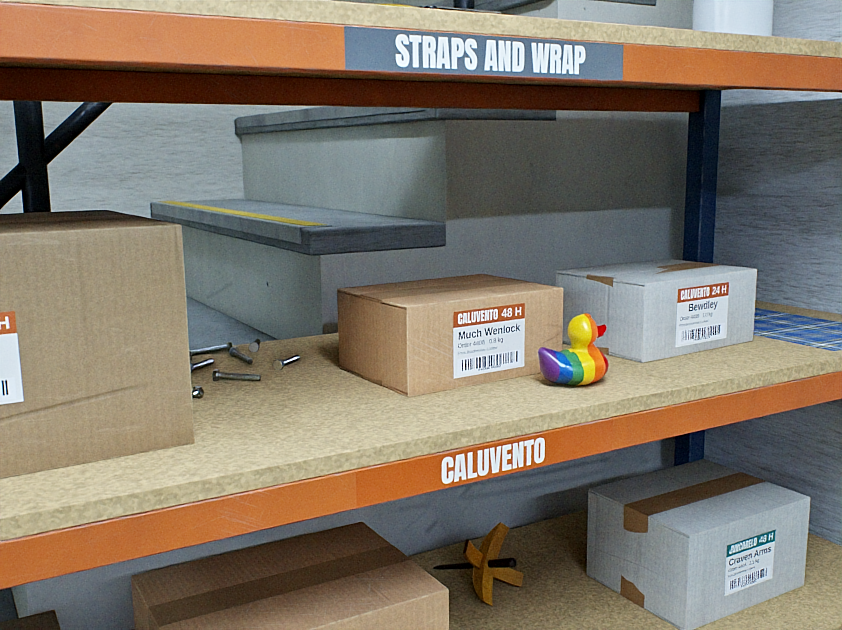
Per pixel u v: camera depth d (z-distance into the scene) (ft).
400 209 5.155
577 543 4.841
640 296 3.578
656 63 2.934
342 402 3.093
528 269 5.053
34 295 2.368
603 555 4.349
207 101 3.751
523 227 4.991
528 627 3.991
